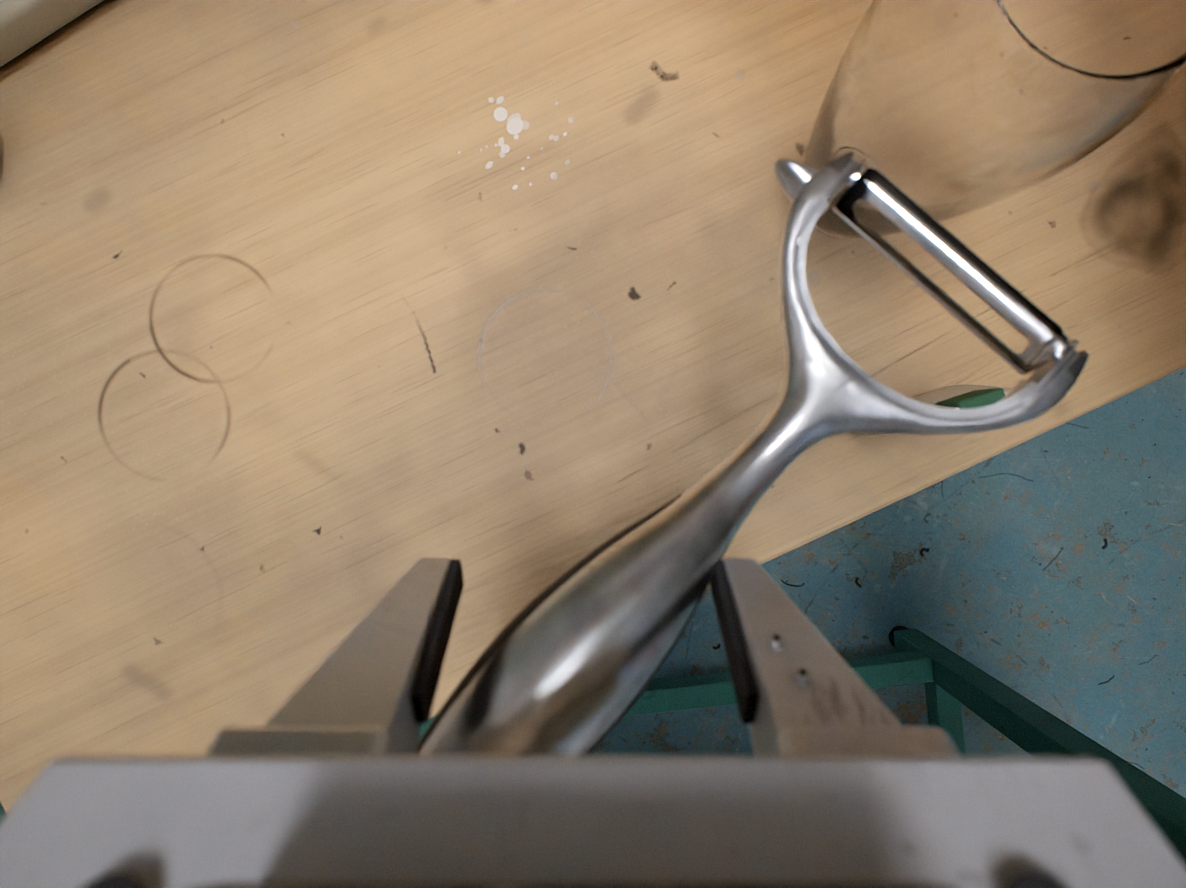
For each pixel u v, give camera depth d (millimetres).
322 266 286
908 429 127
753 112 285
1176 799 561
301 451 288
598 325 287
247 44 283
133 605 289
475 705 106
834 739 82
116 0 282
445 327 287
